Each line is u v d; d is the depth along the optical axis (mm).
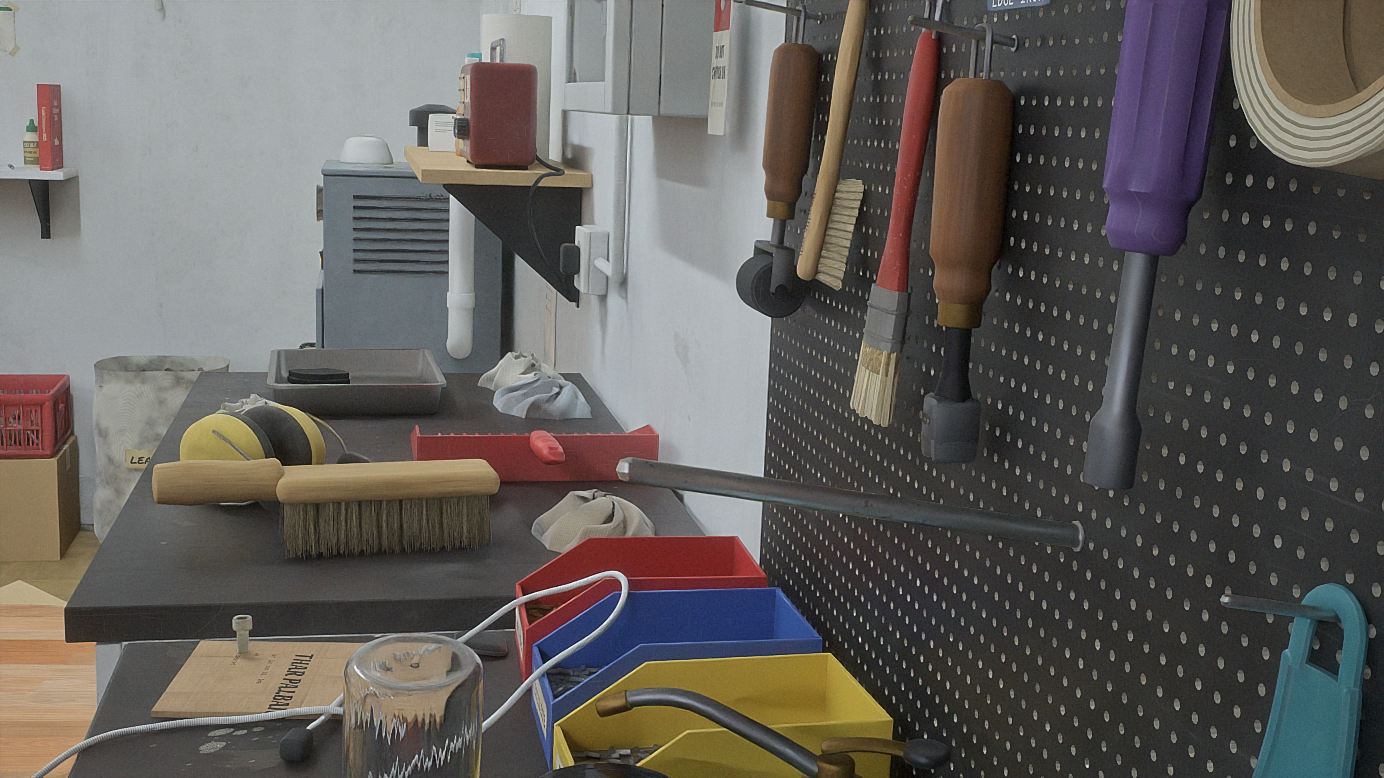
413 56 4307
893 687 868
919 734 828
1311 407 486
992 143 696
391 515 1319
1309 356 487
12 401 3950
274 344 4372
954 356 723
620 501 1376
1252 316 518
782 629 992
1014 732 707
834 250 923
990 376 735
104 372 4011
